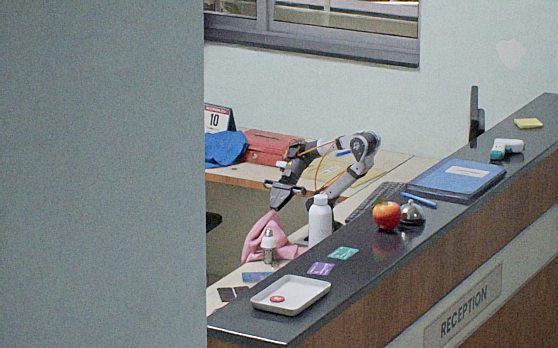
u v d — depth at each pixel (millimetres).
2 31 2079
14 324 2198
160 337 2541
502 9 6004
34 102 2162
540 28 5955
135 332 2474
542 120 5638
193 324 2626
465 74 6144
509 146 5264
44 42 2161
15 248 2174
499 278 5249
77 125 2257
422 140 6304
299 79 6489
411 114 6296
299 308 4017
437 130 6263
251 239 5267
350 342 4305
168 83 2448
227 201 6770
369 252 4432
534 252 5522
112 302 2404
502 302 5309
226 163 6184
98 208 2334
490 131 5511
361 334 4360
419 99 6263
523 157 5240
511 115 5695
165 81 2440
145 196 2440
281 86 6536
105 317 2394
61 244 2266
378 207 4570
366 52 6373
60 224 2257
